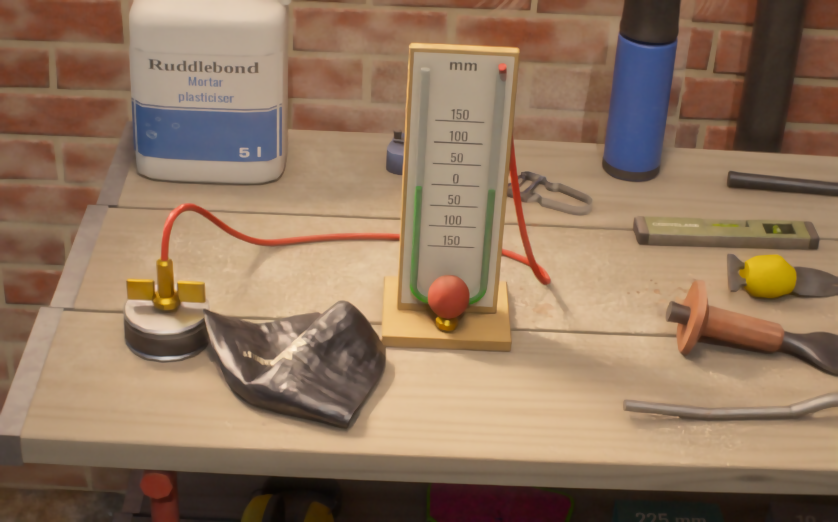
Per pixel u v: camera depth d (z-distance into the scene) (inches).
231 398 60.45
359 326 61.57
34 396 59.84
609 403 61.38
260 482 86.45
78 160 85.96
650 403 60.16
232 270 68.41
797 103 83.82
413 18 81.20
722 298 68.41
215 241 70.43
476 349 64.00
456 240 63.37
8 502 98.21
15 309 91.76
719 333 63.91
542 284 68.68
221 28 70.27
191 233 70.93
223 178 74.64
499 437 59.19
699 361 64.15
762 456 58.88
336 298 66.90
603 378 62.81
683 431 60.03
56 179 86.80
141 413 59.32
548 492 86.68
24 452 58.15
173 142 73.53
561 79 83.02
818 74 82.73
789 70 79.47
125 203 72.99
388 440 58.71
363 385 60.54
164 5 70.32
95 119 84.62
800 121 84.44
